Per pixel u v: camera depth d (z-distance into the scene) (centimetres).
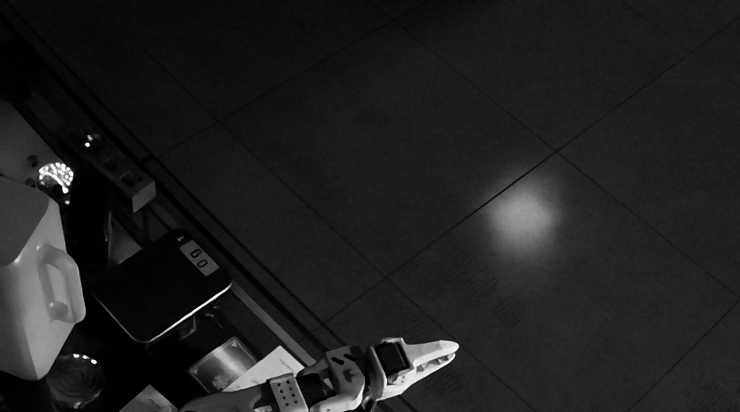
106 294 148.9
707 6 360.0
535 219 290.0
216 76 295.3
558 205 294.6
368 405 144.0
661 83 332.5
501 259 279.6
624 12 348.9
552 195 296.3
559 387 260.2
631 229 295.1
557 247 285.9
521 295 274.2
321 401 120.9
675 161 314.0
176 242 156.9
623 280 284.1
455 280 272.5
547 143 307.4
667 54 341.2
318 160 285.7
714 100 333.2
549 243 286.2
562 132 311.2
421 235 278.5
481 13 334.0
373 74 308.8
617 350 270.4
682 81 335.2
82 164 162.8
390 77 309.5
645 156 312.7
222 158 278.8
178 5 308.3
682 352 274.2
